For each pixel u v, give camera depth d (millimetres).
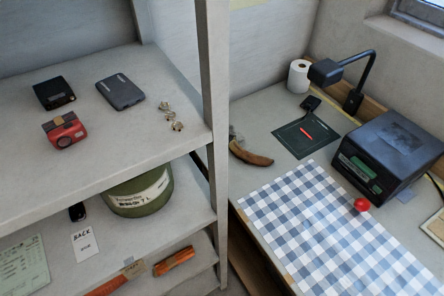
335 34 1008
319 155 913
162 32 766
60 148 469
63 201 421
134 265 684
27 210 400
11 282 645
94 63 656
